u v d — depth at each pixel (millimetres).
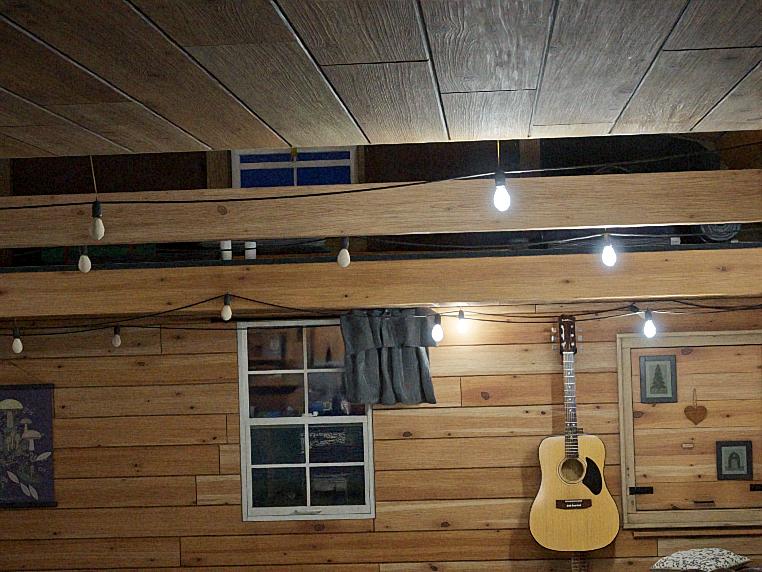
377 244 7380
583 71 3001
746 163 6846
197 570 7400
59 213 4968
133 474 7431
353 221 4907
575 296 6049
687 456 7267
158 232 4946
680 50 2793
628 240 6151
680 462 7268
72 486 7448
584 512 7082
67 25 2407
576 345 7312
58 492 7452
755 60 2924
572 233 6334
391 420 7359
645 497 7274
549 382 7315
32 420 7460
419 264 6091
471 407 7338
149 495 7423
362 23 2459
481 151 7360
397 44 2652
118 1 2244
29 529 7457
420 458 7345
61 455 7456
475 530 7321
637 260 6037
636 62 2916
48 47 2584
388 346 7168
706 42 2725
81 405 7456
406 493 7346
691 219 4839
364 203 4906
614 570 7274
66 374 7464
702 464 7261
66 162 7487
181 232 4941
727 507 7249
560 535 7081
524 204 4873
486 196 4882
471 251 6087
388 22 2459
